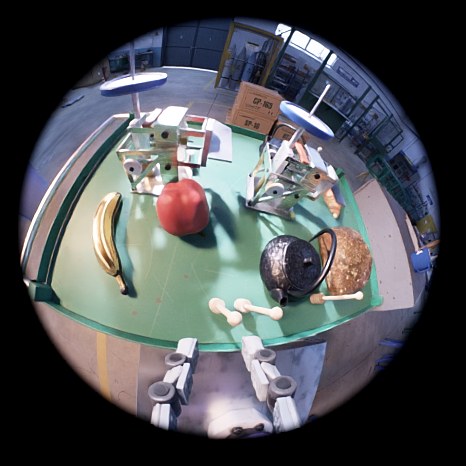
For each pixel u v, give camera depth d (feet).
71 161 0.625
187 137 0.622
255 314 0.666
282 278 0.602
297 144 0.672
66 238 0.522
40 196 1.920
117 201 0.651
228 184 0.976
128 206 0.725
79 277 0.482
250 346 0.239
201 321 0.592
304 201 1.130
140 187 0.777
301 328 0.679
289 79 15.027
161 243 0.699
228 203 0.908
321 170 0.609
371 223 1.381
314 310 0.747
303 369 0.737
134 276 0.592
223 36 9.667
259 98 3.835
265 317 0.670
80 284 0.470
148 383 0.490
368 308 0.793
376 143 10.004
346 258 0.720
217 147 0.595
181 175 0.890
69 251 0.506
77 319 0.350
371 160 6.458
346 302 0.830
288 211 1.000
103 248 0.496
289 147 0.628
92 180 0.713
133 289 0.565
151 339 0.474
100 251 0.485
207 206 0.692
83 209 0.624
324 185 0.779
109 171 0.778
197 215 0.597
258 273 0.767
